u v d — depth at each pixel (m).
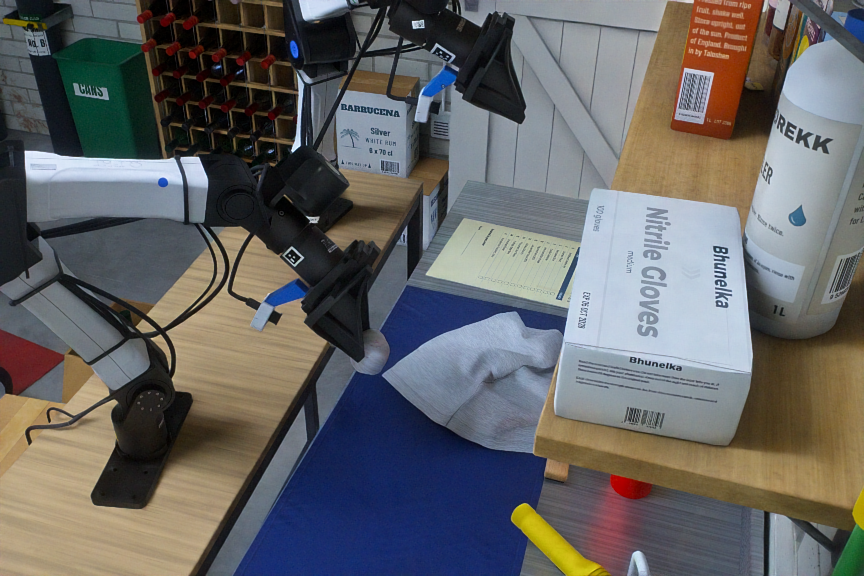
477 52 1.038
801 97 0.564
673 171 0.878
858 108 0.542
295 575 1.009
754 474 0.545
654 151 0.914
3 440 1.687
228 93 3.224
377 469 1.146
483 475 1.141
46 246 0.927
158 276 3.044
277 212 0.983
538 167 2.986
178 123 3.351
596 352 0.544
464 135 2.981
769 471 0.547
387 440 1.190
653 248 0.639
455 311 1.431
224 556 2.090
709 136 0.946
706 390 0.539
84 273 3.051
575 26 2.669
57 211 0.867
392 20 1.041
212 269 1.454
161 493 1.058
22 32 3.650
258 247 1.512
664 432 0.568
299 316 1.353
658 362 0.536
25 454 1.106
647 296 0.589
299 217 0.997
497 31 1.041
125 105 3.407
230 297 1.391
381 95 2.978
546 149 2.938
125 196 0.891
